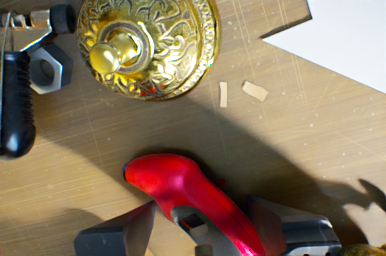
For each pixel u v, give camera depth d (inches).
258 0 9.10
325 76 9.64
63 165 11.98
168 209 10.47
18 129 9.21
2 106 9.16
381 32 8.97
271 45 9.50
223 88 10.13
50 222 13.08
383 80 9.43
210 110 10.47
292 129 10.37
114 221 8.76
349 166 10.59
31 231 13.40
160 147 11.20
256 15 9.25
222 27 9.49
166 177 9.93
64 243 13.41
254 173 11.11
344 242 11.69
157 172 10.04
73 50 10.31
